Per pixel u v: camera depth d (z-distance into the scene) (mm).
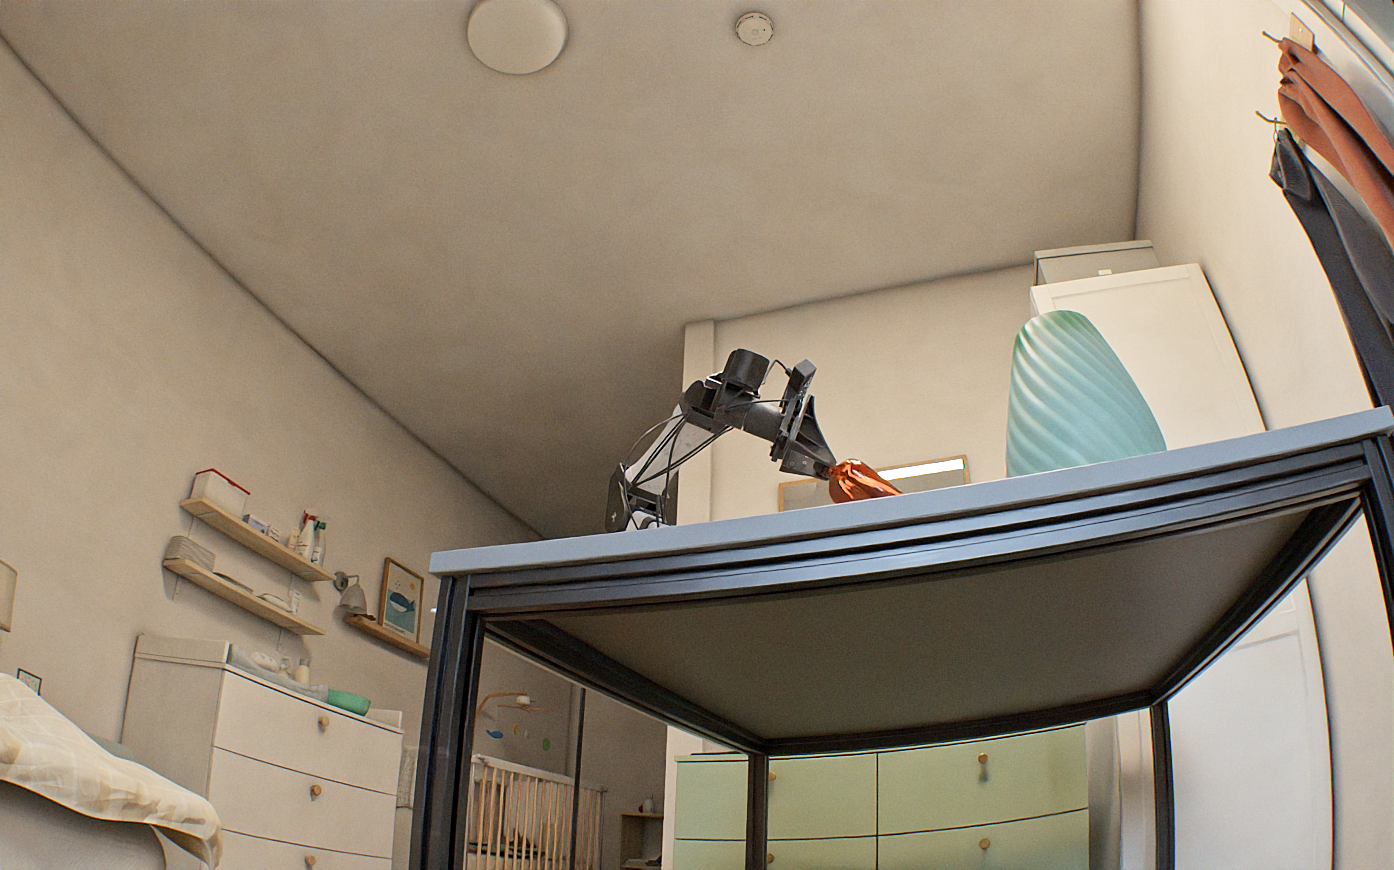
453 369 3521
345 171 2443
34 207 1858
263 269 2882
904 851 1512
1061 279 2098
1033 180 2365
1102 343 714
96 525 2103
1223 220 1597
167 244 2544
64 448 2002
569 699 5138
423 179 2500
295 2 1796
